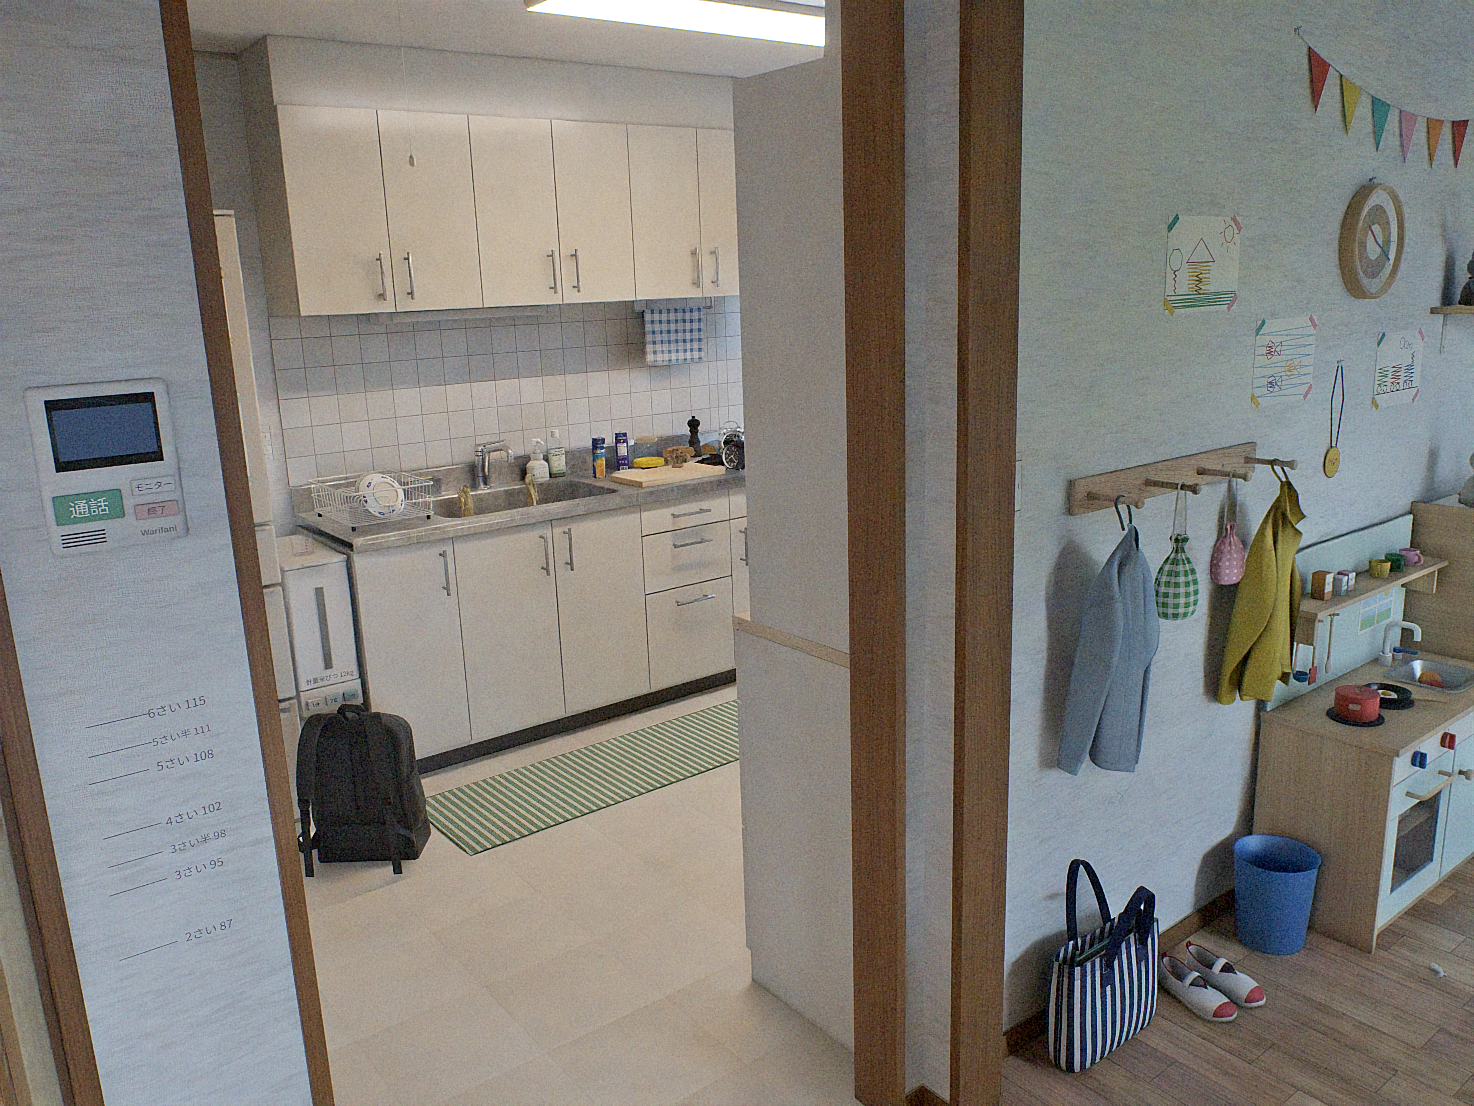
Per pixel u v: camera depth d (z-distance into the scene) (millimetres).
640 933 2954
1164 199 2295
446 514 4302
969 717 2015
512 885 3214
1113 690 2252
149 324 1219
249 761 1359
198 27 3349
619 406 4842
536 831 3519
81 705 1238
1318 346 2778
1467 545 3117
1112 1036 2406
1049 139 2053
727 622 4605
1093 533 2329
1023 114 2001
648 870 3271
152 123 1189
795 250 2181
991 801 2094
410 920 3051
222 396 1267
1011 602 2080
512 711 4065
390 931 3002
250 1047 1416
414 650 3800
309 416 4062
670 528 4358
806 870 2489
